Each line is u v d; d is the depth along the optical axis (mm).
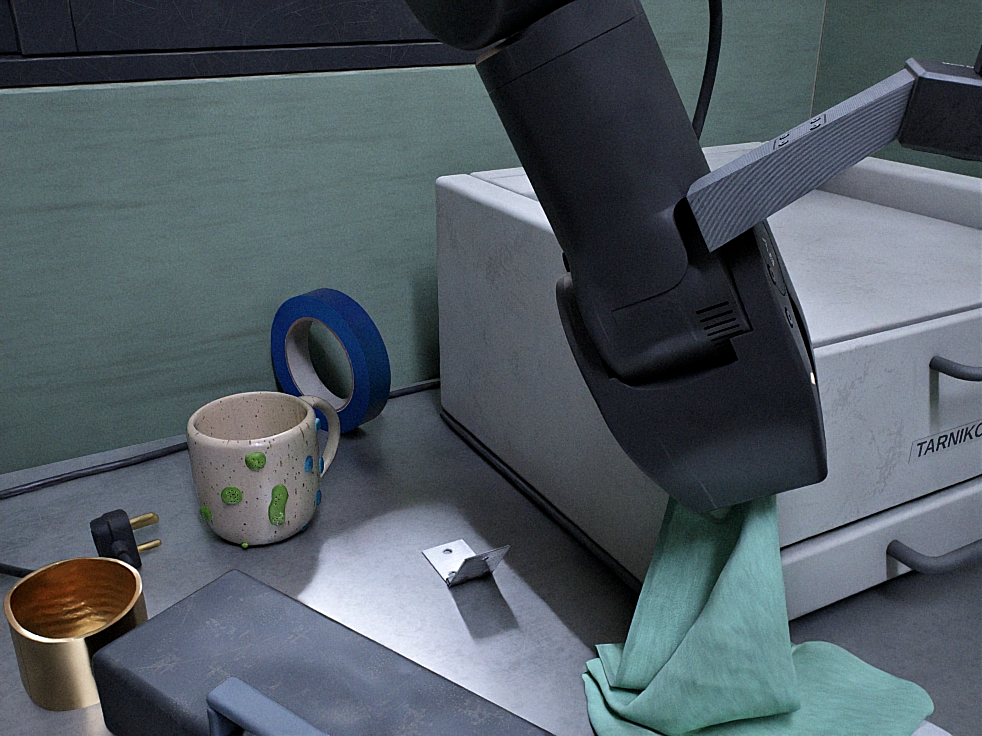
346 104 752
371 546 617
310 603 561
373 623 543
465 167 825
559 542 620
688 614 451
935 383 514
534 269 594
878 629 537
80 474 699
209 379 776
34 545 619
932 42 869
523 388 639
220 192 727
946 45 857
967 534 581
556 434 610
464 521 644
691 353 357
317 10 721
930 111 281
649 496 527
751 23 927
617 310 351
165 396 762
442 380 765
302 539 624
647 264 339
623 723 451
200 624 465
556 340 587
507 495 676
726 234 323
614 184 331
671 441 374
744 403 357
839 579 529
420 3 338
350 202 783
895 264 590
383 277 823
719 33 411
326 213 776
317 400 653
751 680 421
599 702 473
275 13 707
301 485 603
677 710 428
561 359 586
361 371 719
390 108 772
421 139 795
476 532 632
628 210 334
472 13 319
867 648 522
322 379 829
